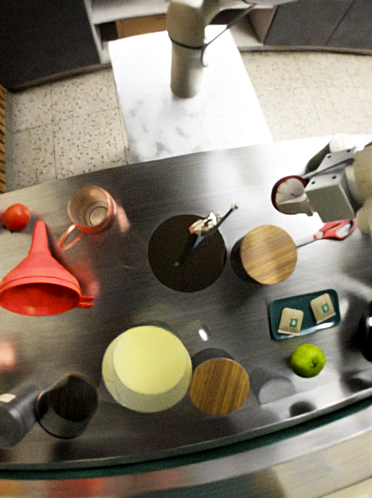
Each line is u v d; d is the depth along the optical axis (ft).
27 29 3.622
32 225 2.027
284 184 1.405
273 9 4.285
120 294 2.009
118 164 5.152
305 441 0.560
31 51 4.114
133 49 2.652
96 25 4.524
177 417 1.930
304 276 2.095
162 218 2.085
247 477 0.503
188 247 1.534
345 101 5.614
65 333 1.955
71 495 0.487
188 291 2.022
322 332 2.055
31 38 3.834
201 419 1.937
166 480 0.524
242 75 2.678
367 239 2.160
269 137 2.610
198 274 2.039
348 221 2.127
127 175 2.107
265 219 2.127
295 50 5.702
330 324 2.052
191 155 2.151
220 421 1.845
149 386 1.620
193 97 2.616
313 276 2.099
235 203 1.395
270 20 4.561
